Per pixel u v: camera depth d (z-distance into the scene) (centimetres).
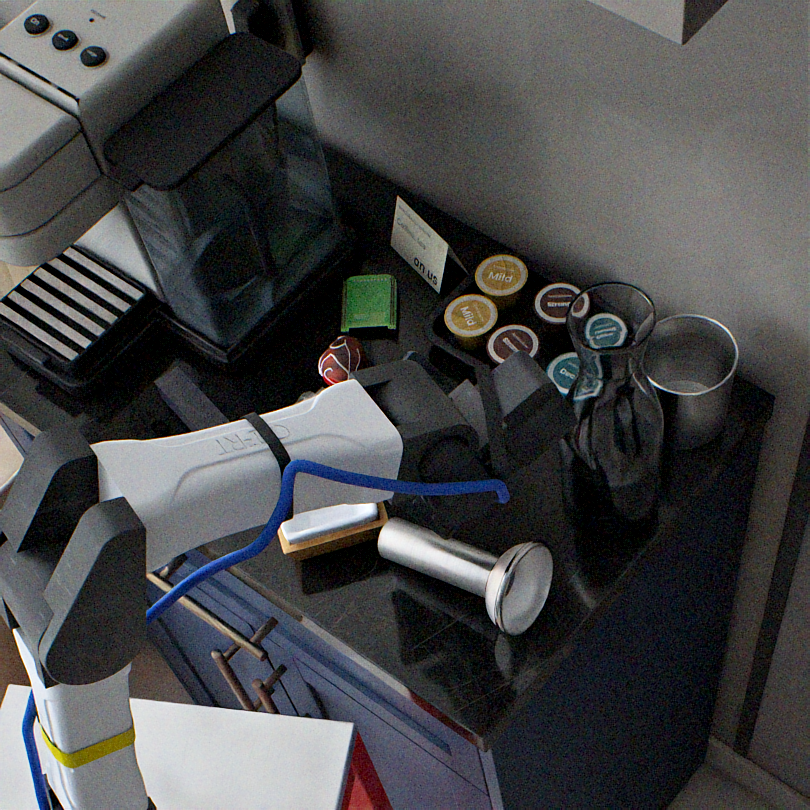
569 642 111.8
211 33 110.8
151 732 113.8
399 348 124.6
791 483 131.6
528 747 121.7
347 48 123.0
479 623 112.3
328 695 137.9
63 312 122.9
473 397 86.8
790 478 131.0
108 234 120.2
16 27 108.4
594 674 125.7
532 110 113.0
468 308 121.7
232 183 108.4
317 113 134.8
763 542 143.8
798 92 93.2
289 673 141.8
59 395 124.9
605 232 119.5
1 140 103.6
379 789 125.5
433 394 81.9
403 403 81.0
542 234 126.0
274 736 112.9
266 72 109.1
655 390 111.3
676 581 130.4
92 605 71.7
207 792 111.2
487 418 85.3
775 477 132.6
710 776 202.1
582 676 122.8
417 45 116.1
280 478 76.2
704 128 101.7
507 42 108.4
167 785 111.7
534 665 110.4
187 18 108.2
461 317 121.4
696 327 114.2
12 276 173.6
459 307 121.9
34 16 108.2
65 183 107.5
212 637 157.3
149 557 73.3
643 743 160.3
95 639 74.2
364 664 113.5
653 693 149.6
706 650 159.2
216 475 73.5
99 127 107.0
